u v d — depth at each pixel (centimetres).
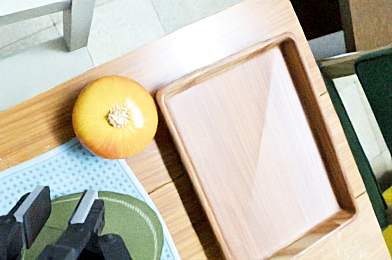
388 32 95.5
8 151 42.3
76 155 44.2
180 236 47.9
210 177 48.1
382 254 56.9
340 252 54.7
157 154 47.0
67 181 44.0
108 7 120.2
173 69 47.5
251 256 49.7
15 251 20.4
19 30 112.9
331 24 123.9
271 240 50.5
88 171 44.7
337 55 99.1
